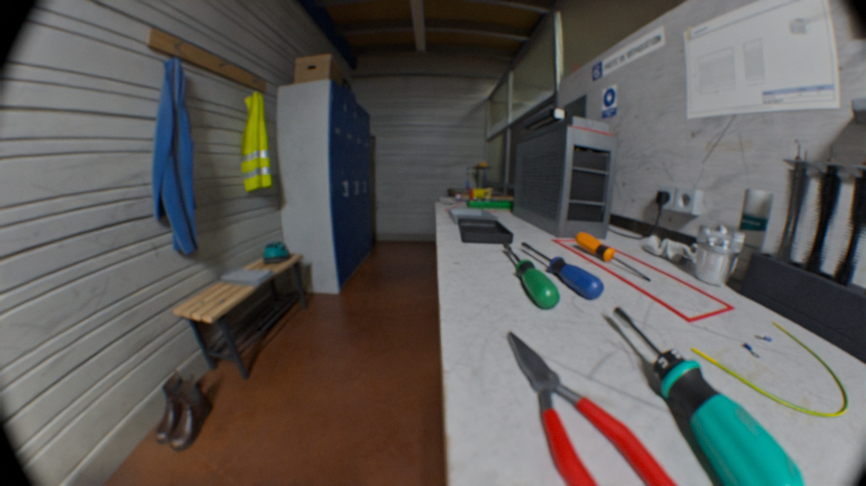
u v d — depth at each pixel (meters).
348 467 0.661
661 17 0.443
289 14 1.336
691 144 0.481
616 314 0.211
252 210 1.438
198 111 0.837
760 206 0.257
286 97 1.518
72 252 0.302
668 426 0.100
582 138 0.543
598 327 0.222
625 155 0.783
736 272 0.312
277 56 1.378
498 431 0.121
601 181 0.586
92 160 0.349
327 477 0.606
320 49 2.006
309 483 0.567
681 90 0.471
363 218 2.698
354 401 0.975
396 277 2.427
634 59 0.626
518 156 0.911
